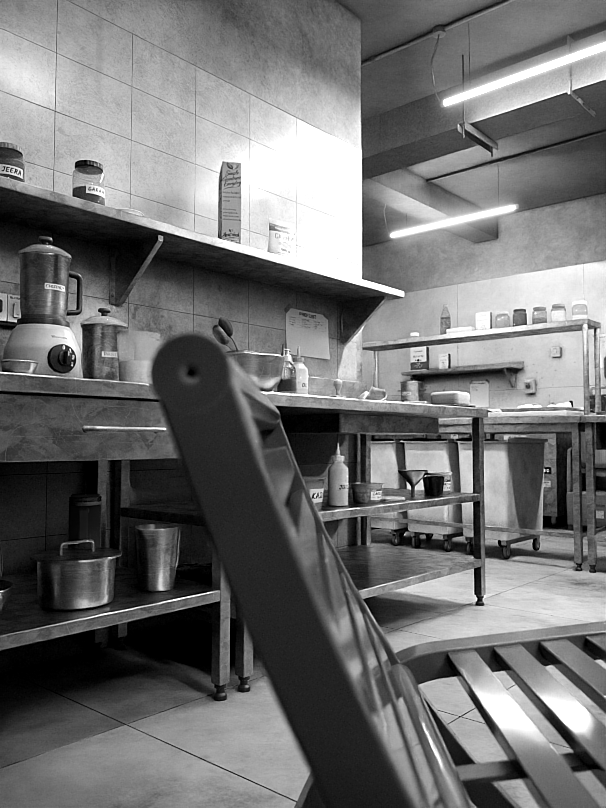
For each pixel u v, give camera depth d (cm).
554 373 650.1
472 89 368.4
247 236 301.5
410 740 58.8
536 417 405.2
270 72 316.1
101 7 251.2
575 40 389.0
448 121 410.7
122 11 257.9
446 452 450.6
